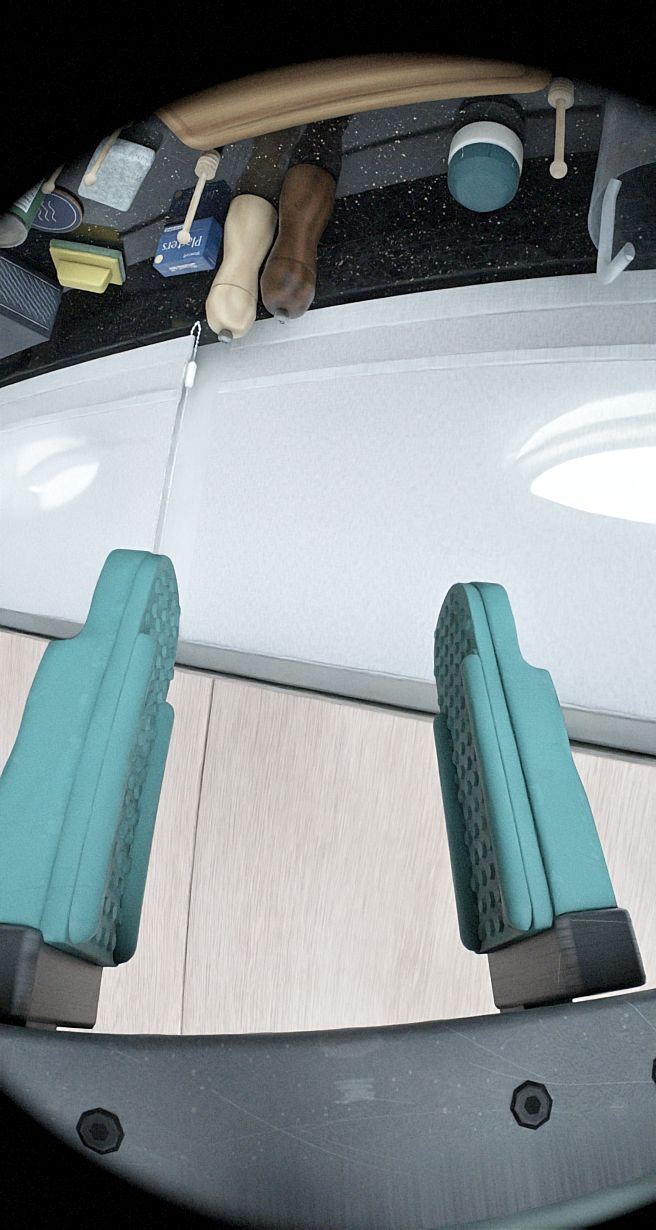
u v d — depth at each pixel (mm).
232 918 333
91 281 595
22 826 63
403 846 287
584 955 67
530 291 480
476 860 93
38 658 430
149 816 90
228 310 496
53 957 59
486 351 490
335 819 305
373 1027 52
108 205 475
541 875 75
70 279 586
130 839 83
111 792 70
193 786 350
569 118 357
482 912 88
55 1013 58
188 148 424
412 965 282
